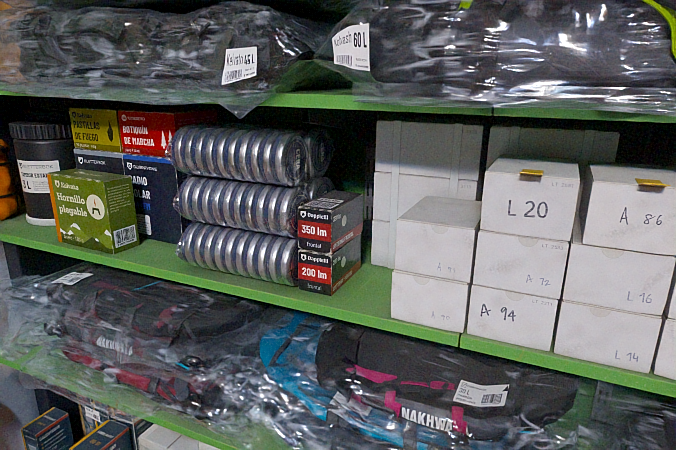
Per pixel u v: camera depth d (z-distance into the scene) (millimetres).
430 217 644
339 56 561
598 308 559
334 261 736
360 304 718
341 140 997
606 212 527
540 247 568
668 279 522
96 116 961
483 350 626
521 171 568
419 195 796
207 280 799
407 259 647
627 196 515
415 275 646
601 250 543
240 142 717
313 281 749
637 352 555
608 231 532
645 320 542
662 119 477
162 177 926
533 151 705
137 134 928
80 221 920
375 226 844
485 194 578
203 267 828
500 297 606
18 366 1134
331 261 726
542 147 698
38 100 936
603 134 661
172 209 938
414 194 799
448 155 758
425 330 653
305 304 727
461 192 766
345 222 758
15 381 1375
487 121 793
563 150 687
